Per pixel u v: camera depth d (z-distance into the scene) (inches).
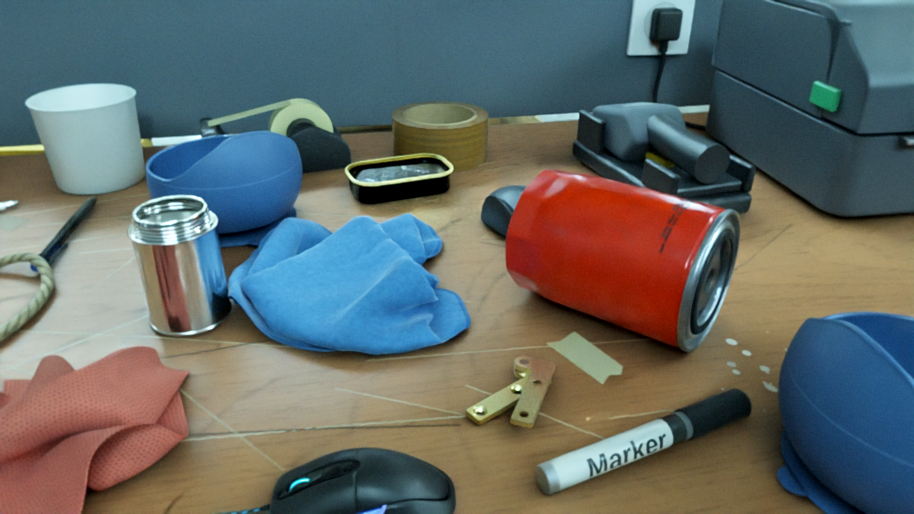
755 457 14.94
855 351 12.44
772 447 15.21
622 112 27.64
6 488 13.86
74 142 25.98
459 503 13.75
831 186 25.08
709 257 16.59
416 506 12.88
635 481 14.30
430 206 26.50
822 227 25.16
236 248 23.30
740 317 19.82
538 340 18.72
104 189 27.18
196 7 30.86
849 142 24.14
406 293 18.45
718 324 19.49
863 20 24.06
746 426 15.80
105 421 14.00
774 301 20.61
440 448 15.09
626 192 18.10
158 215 19.01
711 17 36.60
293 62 32.87
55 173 27.02
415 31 33.49
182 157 25.52
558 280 18.38
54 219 25.18
